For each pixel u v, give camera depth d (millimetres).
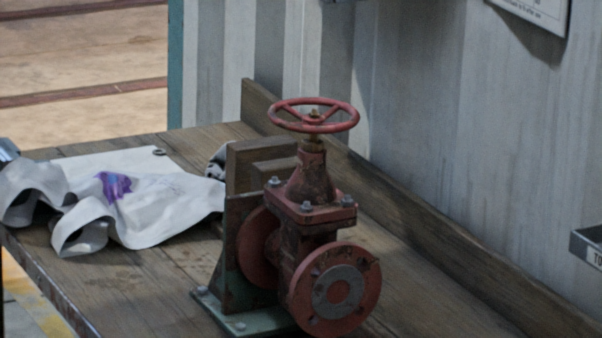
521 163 2854
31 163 3079
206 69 3862
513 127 2845
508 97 2835
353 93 3325
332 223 2609
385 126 3165
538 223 2834
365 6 3238
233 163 3013
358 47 3283
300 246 2641
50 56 6795
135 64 6748
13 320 4739
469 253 2912
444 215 2992
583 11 2594
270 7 3549
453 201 2993
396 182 3120
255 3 3570
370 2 3219
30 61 6730
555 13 2645
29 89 6437
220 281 2816
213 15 3807
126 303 2837
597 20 2567
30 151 3429
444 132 3052
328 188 2630
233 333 2733
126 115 6228
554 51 2730
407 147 3136
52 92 6416
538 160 2809
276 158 3042
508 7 2754
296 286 2582
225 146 3337
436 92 3057
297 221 2595
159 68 6716
